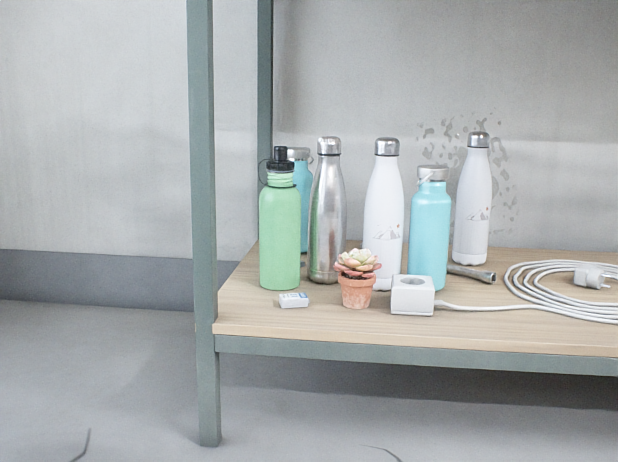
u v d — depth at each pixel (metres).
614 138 1.345
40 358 1.301
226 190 1.483
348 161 1.430
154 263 1.551
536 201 1.401
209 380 0.974
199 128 0.874
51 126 1.495
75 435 1.027
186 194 1.498
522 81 1.339
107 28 1.418
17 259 1.596
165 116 1.455
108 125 1.477
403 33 1.344
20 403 1.121
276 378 1.241
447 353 0.915
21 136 1.511
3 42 1.456
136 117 1.464
